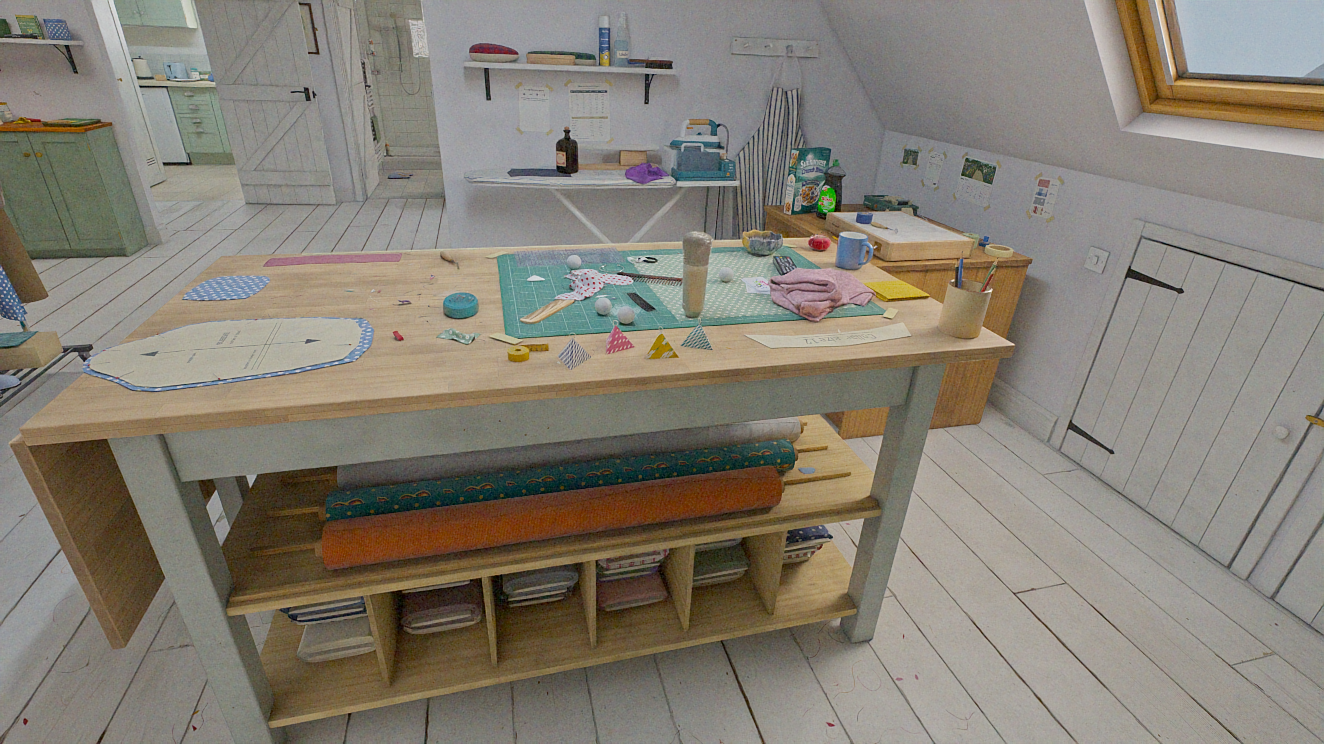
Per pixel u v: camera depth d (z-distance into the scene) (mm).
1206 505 2172
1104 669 1752
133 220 4622
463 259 1783
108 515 1153
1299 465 1907
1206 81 1984
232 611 1238
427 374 1163
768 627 1679
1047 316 2755
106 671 1622
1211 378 2124
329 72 5800
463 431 1198
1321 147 1712
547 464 1638
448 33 2985
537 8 3032
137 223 4671
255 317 1362
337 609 1498
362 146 6348
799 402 1374
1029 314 2847
